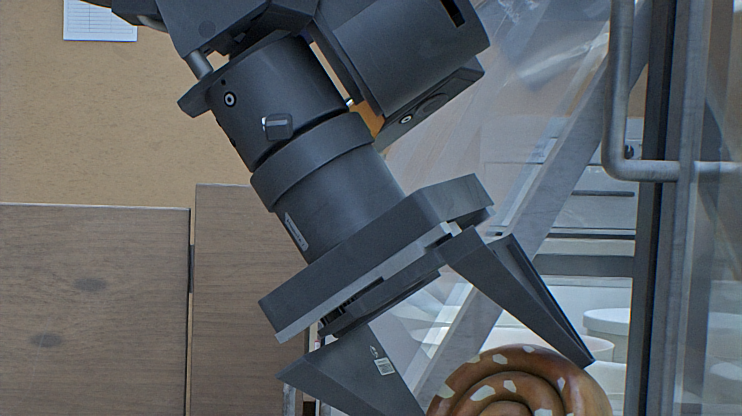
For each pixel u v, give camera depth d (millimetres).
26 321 2129
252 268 2077
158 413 2134
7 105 3919
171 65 3873
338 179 601
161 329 2117
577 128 789
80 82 3896
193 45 599
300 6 593
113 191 3930
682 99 704
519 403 622
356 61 596
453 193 598
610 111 702
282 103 606
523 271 619
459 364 811
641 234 760
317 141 601
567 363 614
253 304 2084
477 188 621
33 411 2147
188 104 630
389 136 696
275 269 2075
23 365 2139
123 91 3891
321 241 606
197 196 2068
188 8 598
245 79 610
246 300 2084
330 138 602
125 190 3928
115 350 2126
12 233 2113
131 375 2129
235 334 2092
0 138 3932
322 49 611
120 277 2111
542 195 795
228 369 2100
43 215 2106
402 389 671
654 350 736
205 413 2111
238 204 2066
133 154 3913
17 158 3937
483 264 570
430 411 648
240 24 638
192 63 601
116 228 2101
